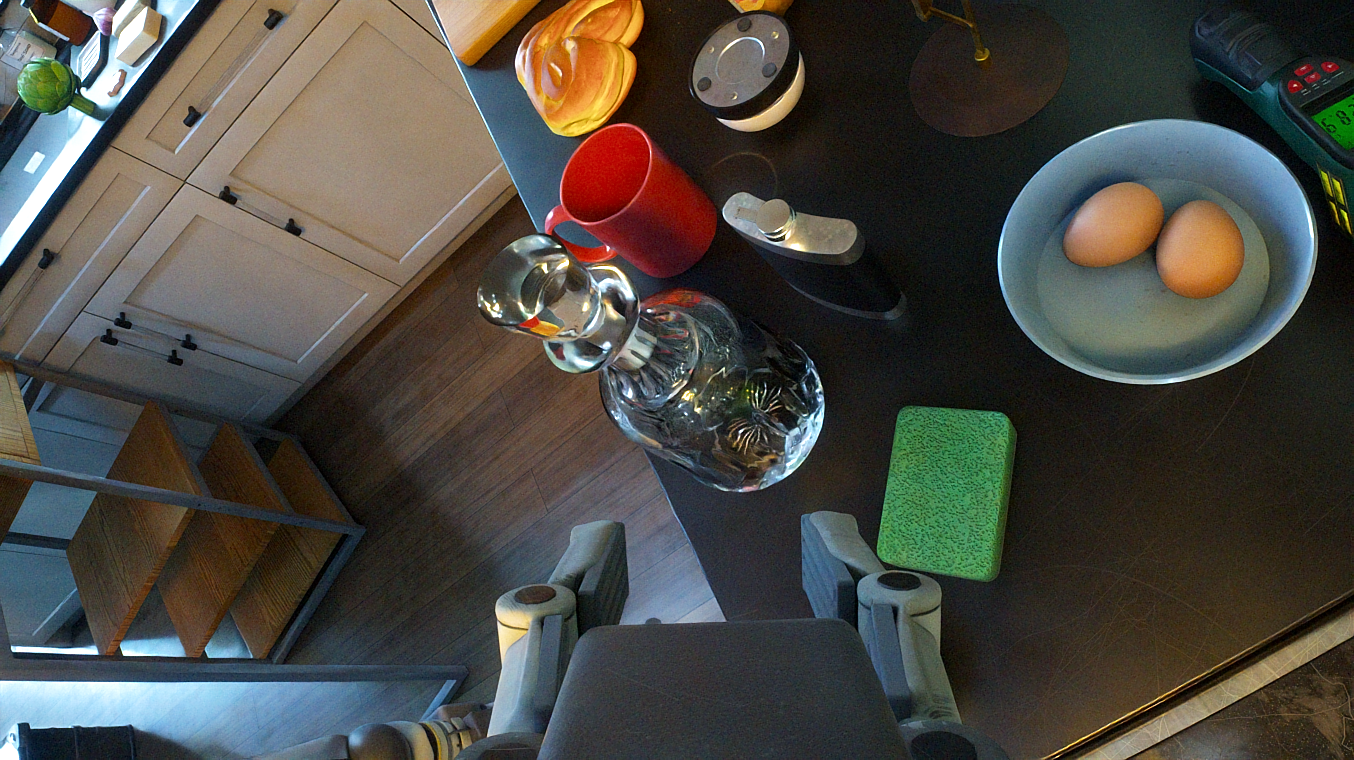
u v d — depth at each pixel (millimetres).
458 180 1959
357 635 2051
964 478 443
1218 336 415
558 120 703
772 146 612
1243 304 412
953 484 445
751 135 625
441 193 1969
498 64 826
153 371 2032
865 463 509
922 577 154
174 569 2137
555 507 1812
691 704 71
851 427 520
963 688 444
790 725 67
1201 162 427
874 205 552
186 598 2069
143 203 1652
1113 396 441
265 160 1702
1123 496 426
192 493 1768
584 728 68
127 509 1918
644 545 1662
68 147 1546
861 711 68
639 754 64
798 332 559
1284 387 397
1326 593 366
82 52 1633
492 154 1938
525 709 120
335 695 2039
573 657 83
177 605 2084
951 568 434
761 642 82
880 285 480
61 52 1786
